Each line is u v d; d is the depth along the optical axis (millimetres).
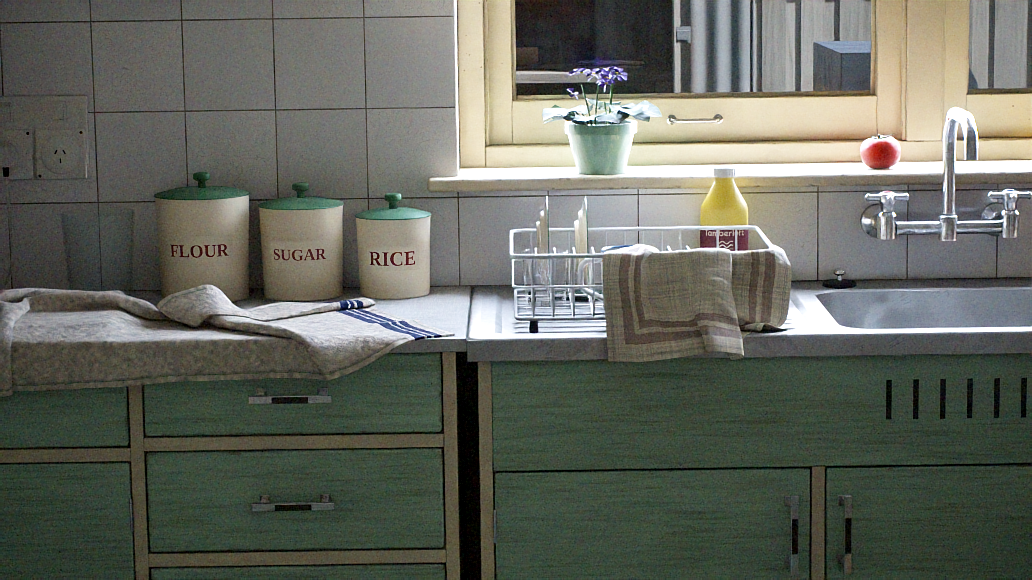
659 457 3617
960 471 3620
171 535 3627
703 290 3583
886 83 4199
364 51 4019
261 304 3915
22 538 3629
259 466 3611
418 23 4012
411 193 4055
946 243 4071
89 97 4029
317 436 3608
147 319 3752
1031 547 3639
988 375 3600
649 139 4212
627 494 3624
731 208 3936
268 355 3564
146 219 4060
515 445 3613
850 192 4057
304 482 3615
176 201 3899
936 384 3601
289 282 3933
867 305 3993
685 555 3638
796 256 4074
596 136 4010
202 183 3958
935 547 3638
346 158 4046
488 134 4191
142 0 4005
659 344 3557
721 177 3936
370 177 4051
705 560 3640
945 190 3948
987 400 3605
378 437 3608
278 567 3637
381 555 3636
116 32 4013
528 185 4011
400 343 3552
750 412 3607
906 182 4014
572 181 4011
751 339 3570
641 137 4212
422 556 3636
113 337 3582
